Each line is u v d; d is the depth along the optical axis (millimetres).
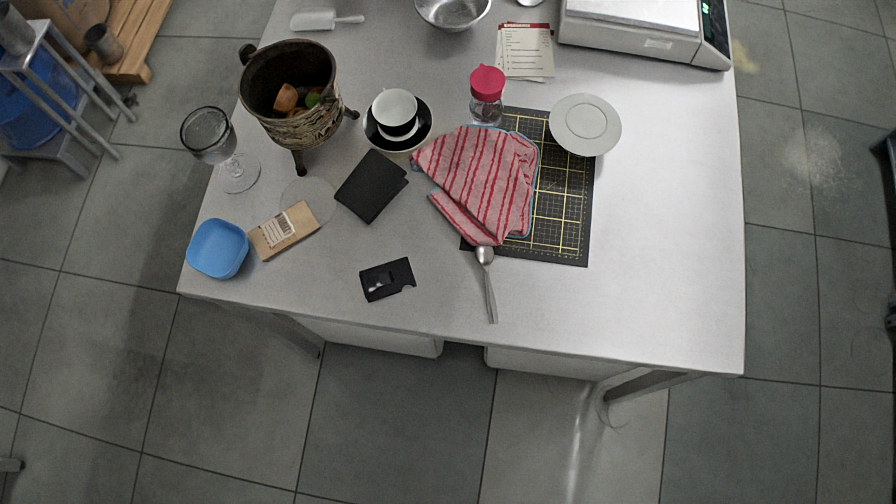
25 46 1445
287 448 1669
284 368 1751
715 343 895
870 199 1887
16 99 1615
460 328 918
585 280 938
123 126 2077
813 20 2176
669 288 929
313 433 1683
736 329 902
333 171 1018
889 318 1708
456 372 1735
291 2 1160
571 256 949
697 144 1018
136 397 1726
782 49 2119
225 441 1678
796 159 1947
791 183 1915
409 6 1143
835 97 2039
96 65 2063
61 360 1771
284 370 1749
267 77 946
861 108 2022
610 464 1628
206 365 1758
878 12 2202
